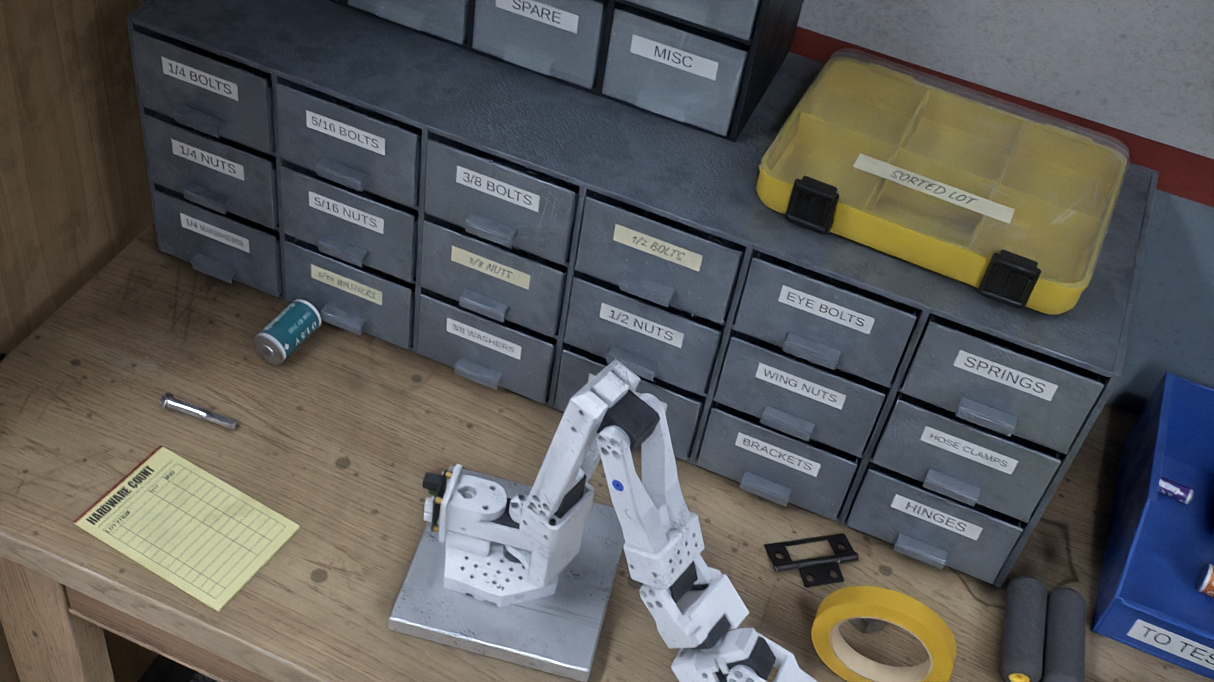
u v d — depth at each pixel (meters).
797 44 1.257
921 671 1.065
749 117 1.170
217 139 1.309
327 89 1.132
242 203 1.255
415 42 1.196
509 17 1.231
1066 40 1.155
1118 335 1.029
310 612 1.083
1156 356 1.314
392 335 1.288
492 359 1.253
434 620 1.070
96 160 1.329
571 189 1.168
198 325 1.291
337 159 1.171
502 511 1.070
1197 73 1.129
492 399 1.269
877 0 1.199
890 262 1.058
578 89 1.175
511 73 1.180
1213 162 1.171
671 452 0.955
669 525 0.971
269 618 1.075
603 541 1.145
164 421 1.204
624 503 0.936
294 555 1.120
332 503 1.162
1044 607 1.140
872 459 1.148
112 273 1.327
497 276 1.181
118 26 1.285
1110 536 1.227
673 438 1.222
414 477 1.192
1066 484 1.280
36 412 1.194
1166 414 1.219
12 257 1.261
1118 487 1.272
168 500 1.141
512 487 1.174
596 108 1.158
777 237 1.064
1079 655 1.106
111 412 1.204
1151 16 1.115
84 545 1.103
